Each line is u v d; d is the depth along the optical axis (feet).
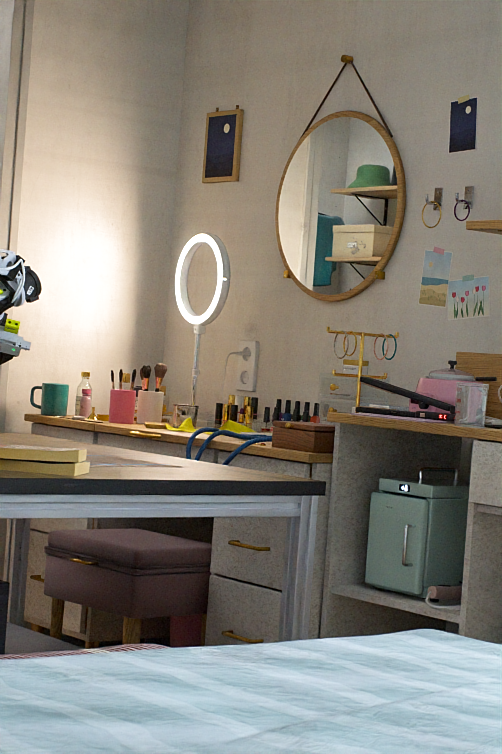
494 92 13.664
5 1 15.958
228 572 13.412
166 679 6.838
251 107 16.231
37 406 15.979
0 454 10.143
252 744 5.590
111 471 10.684
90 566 13.844
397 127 14.566
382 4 14.798
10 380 16.066
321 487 11.166
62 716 6.104
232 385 16.257
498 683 6.947
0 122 15.921
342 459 12.757
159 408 15.575
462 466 13.746
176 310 17.060
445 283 13.997
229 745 5.565
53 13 16.135
